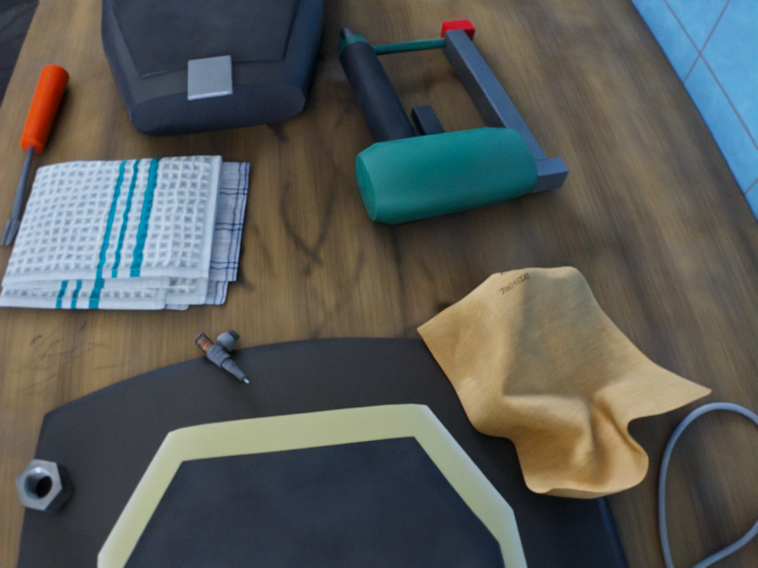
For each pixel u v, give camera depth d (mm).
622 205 489
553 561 348
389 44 542
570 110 542
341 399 393
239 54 471
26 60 548
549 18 613
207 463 307
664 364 419
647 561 350
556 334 397
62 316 413
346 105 528
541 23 608
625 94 560
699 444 390
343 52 522
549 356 392
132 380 391
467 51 536
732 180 514
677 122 546
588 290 432
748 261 469
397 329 422
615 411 358
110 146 493
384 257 451
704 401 406
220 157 472
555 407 358
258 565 263
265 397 391
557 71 569
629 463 345
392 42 576
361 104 496
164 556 265
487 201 458
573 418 353
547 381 388
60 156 486
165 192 454
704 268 463
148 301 415
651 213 487
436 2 614
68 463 360
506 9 616
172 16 473
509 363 368
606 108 547
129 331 410
